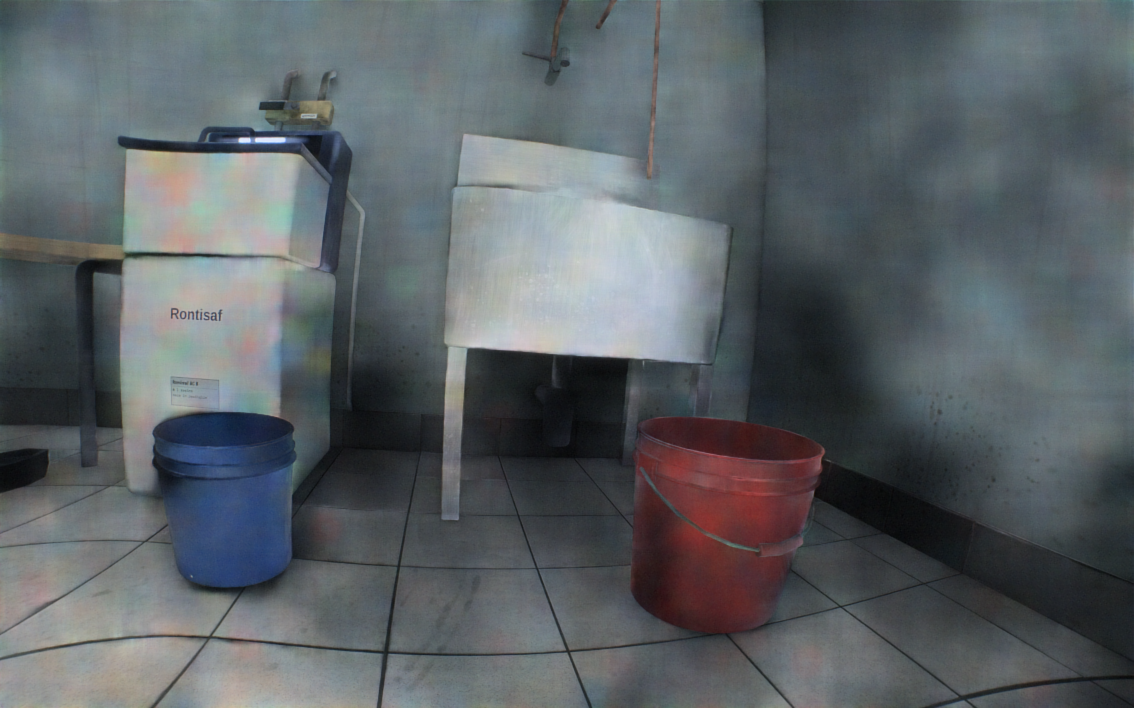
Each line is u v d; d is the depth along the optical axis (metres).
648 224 0.829
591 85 1.211
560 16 1.094
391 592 0.577
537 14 1.150
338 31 1.034
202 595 0.469
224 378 0.691
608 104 1.228
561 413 1.046
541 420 1.282
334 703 0.363
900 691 0.415
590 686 0.443
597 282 0.824
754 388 1.394
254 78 0.998
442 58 1.112
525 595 0.616
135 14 0.919
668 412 1.368
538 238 0.791
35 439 0.873
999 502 0.630
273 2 0.981
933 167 0.771
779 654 0.498
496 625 0.540
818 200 1.128
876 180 0.926
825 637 0.526
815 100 1.107
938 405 0.772
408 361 1.191
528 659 0.481
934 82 0.750
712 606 0.541
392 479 0.998
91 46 0.909
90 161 0.930
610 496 1.036
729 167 1.330
